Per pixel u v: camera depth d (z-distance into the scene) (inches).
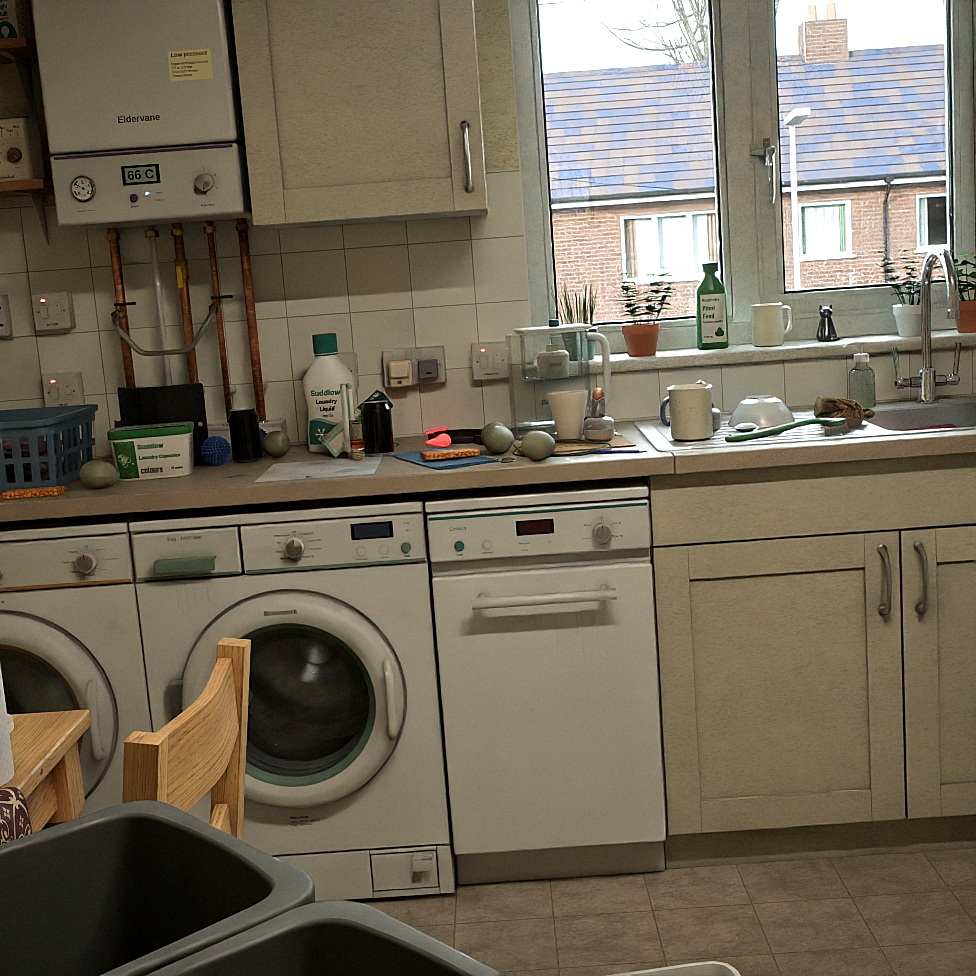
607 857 113.70
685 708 109.43
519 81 130.21
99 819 44.05
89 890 43.92
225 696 60.54
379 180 112.50
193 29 110.93
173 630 107.66
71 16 110.74
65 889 43.42
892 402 127.53
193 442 118.31
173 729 53.84
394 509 106.00
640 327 127.45
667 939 102.61
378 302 126.32
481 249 125.54
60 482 110.78
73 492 107.97
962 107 131.40
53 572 106.70
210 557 105.87
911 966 96.34
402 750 109.35
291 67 110.99
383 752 107.58
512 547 105.76
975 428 106.38
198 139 112.42
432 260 125.70
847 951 99.00
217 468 115.88
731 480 106.36
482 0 122.20
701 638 108.79
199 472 114.22
